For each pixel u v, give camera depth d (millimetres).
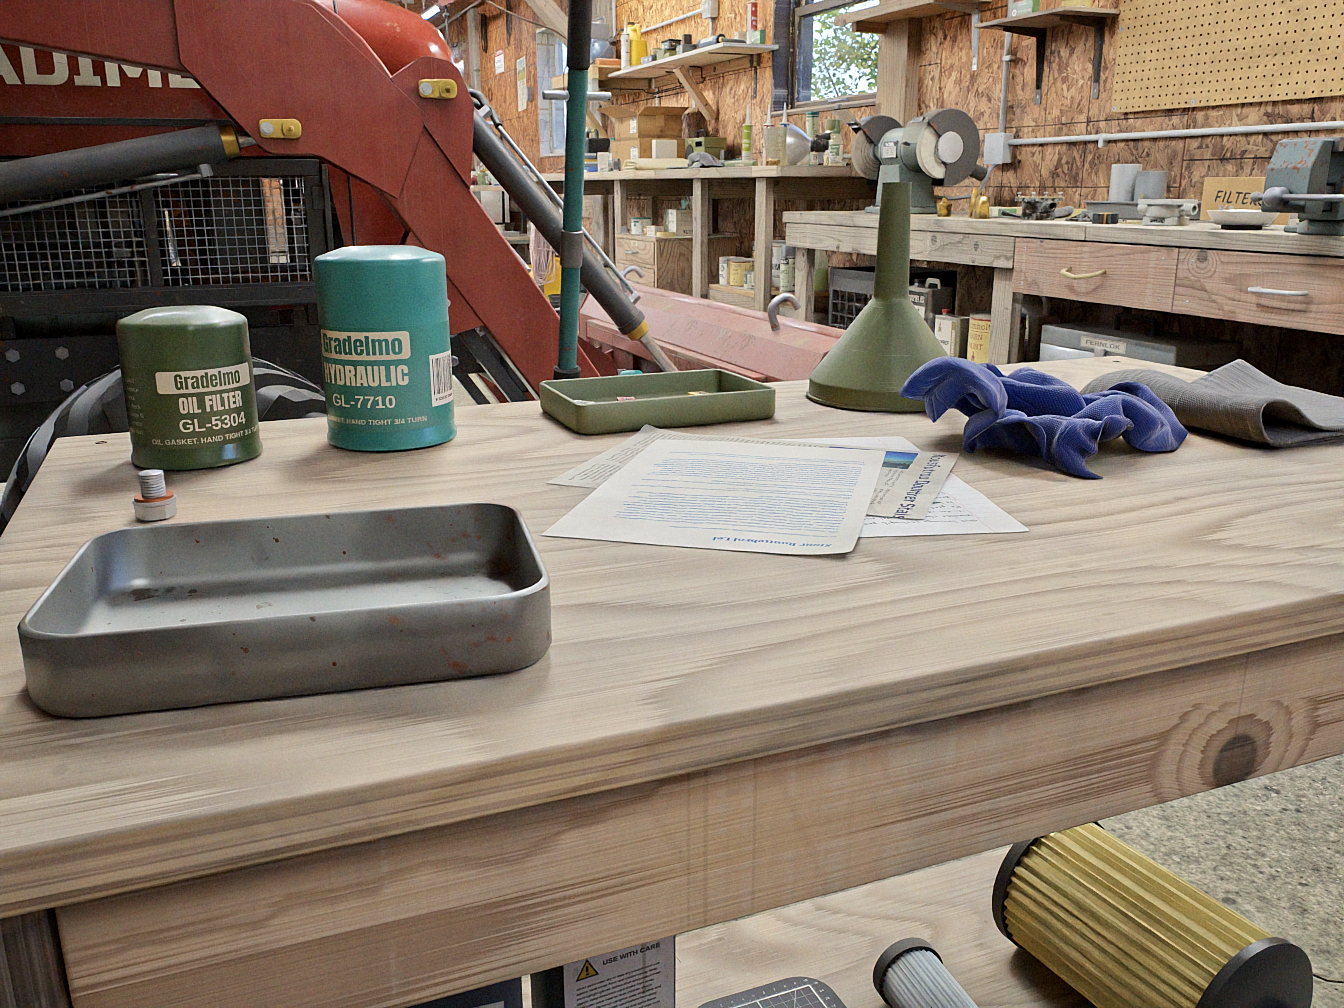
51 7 1688
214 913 318
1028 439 660
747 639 409
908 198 818
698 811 374
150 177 1897
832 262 5102
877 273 836
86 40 1715
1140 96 3314
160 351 632
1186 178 3221
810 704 363
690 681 374
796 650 399
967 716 409
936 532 531
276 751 329
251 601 440
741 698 362
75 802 302
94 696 344
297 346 2181
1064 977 921
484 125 1985
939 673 381
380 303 671
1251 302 2351
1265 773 485
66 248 1967
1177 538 522
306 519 461
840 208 4988
